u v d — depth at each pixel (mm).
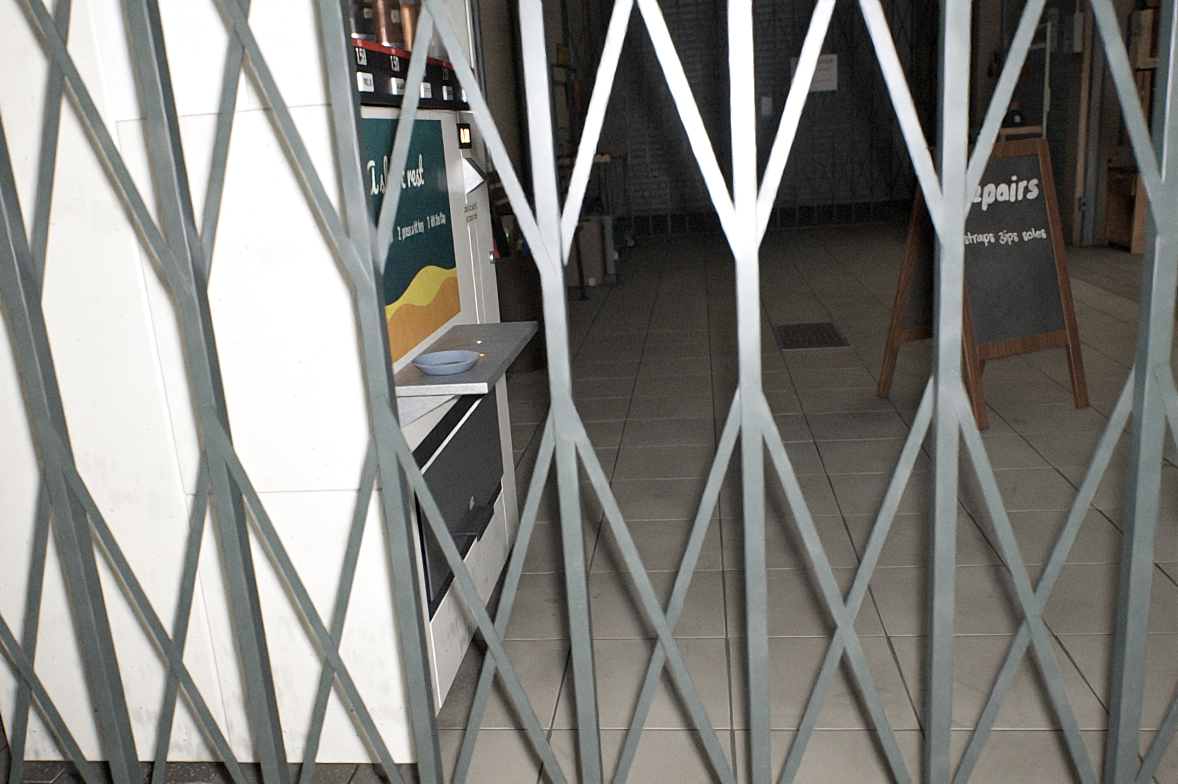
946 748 934
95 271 1361
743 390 865
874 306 5132
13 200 906
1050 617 1914
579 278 5968
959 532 2326
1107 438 867
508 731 1670
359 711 989
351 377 1361
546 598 2143
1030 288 3137
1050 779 1456
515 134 6349
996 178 3110
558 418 890
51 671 1542
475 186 1973
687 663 1842
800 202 11382
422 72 848
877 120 11038
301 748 1530
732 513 2537
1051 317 3161
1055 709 1623
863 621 1949
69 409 1420
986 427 3043
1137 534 861
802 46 10922
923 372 3768
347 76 831
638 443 3161
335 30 822
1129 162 6568
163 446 1419
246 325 1358
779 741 1591
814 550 892
